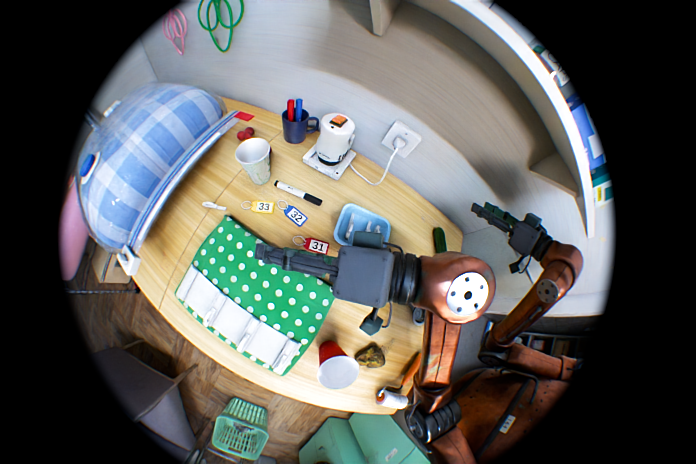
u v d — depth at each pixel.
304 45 0.214
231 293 0.265
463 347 1.199
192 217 0.310
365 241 0.185
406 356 0.351
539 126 0.107
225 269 0.273
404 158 0.426
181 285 0.231
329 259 0.254
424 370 0.183
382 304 0.137
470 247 0.586
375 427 0.531
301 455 0.481
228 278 0.271
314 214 0.393
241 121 0.413
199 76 0.330
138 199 0.162
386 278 0.140
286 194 0.388
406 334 0.369
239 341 0.235
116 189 0.108
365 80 0.266
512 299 0.680
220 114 0.275
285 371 0.247
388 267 0.141
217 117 0.269
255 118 0.428
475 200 0.389
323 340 0.321
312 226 0.384
